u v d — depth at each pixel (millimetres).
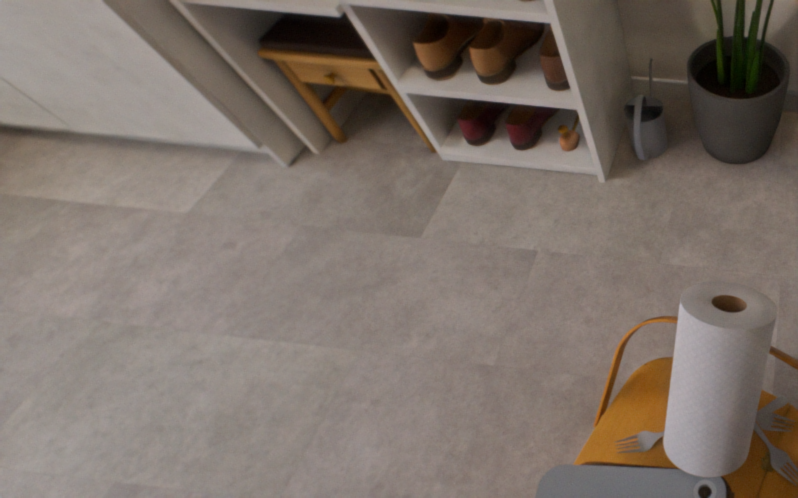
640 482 670
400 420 1023
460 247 1251
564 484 663
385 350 1102
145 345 1090
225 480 954
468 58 1233
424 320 1143
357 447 993
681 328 623
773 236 1301
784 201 1365
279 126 1336
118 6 989
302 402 1036
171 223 1261
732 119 1250
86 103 1213
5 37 1065
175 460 970
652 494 659
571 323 1151
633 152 1444
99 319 1119
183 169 1356
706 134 1343
